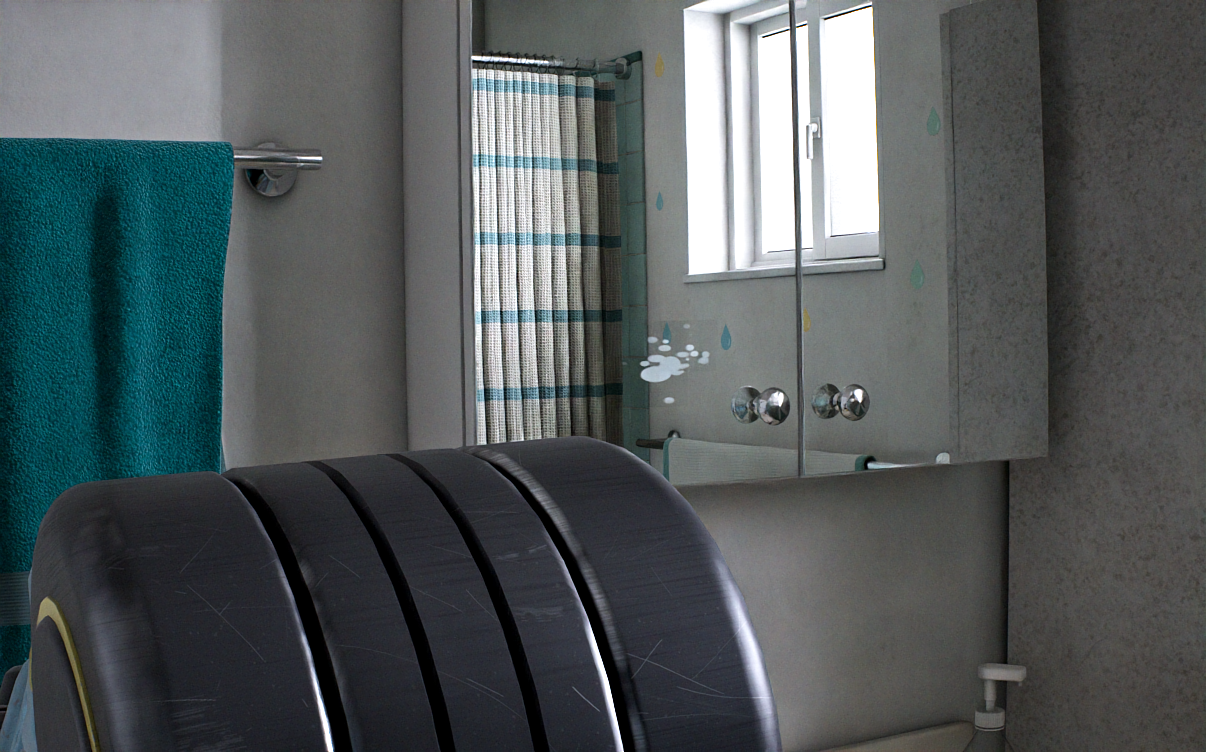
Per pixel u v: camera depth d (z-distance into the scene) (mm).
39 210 1087
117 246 1114
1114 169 1533
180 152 1144
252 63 1265
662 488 260
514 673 223
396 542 232
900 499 1629
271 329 1279
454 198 1238
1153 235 1491
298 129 1287
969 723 1663
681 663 235
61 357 1100
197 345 1157
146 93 1219
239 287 1264
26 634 1085
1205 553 1442
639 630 235
